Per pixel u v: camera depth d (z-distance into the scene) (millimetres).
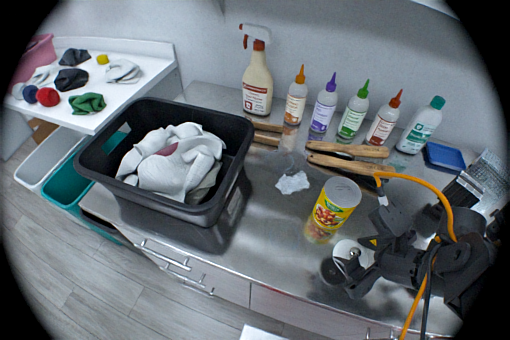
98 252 1338
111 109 644
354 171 584
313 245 485
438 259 230
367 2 511
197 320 1136
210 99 809
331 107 626
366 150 609
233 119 547
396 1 482
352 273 326
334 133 707
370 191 574
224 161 624
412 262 277
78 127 609
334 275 447
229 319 1144
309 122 738
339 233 503
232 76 824
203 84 870
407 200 557
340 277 444
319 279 442
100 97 640
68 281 1215
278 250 478
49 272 1235
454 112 622
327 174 606
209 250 476
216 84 871
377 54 597
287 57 701
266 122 734
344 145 634
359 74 659
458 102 596
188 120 597
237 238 493
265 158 638
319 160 613
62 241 1367
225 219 520
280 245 485
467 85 549
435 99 522
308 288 431
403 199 559
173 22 732
